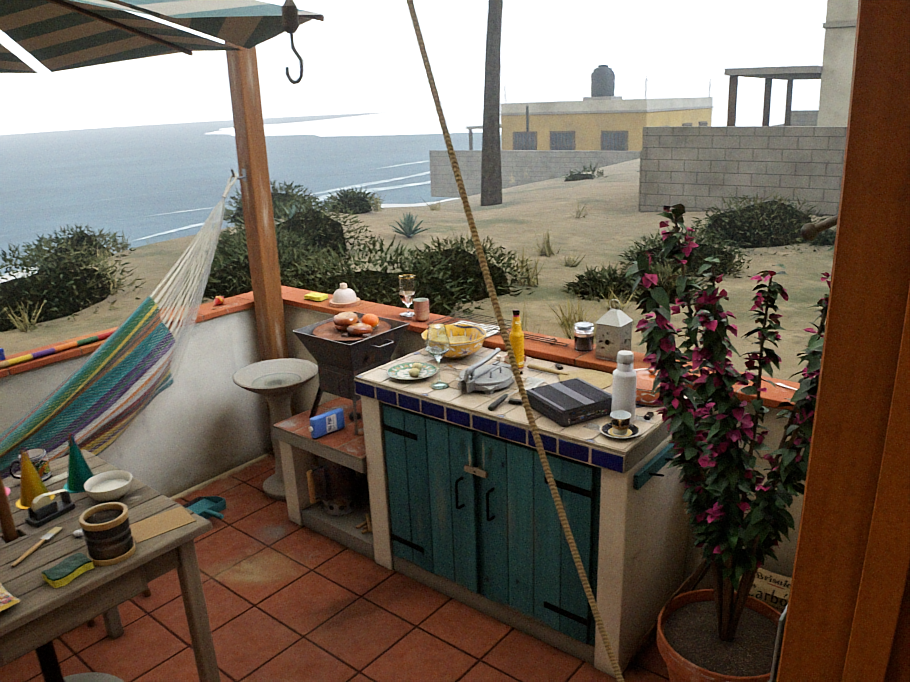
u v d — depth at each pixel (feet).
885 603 1.684
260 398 13.227
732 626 6.898
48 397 9.414
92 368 9.982
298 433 10.401
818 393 1.704
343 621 8.983
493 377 8.580
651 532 7.884
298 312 12.699
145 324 10.427
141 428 11.481
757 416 6.790
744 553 6.519
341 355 10.044
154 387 10.475
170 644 8.653
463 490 8.594
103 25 7.179
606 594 7.661
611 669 7.891
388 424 9.137
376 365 10.493
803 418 5.460
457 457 8.512
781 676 1.953
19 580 5.960
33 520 6.767
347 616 9.072
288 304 12.714
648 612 8.267
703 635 7.101
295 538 10.794
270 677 8.101
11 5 6.487
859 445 1.671
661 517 8.045
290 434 10.502
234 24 6.127
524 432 7.676
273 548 10.572
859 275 1.579
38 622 5.733
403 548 9.610
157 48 7.901
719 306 6.855
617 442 7.162
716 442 5.745
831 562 1.784
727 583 6.672
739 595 6.724
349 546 10.480
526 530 8.123
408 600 9.332
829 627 1.830
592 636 8.007
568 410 7.511
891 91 1.447
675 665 6.788
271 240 12.178
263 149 11.748
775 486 6.057
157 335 10.598
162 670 8.233
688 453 6.288
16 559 6.269
